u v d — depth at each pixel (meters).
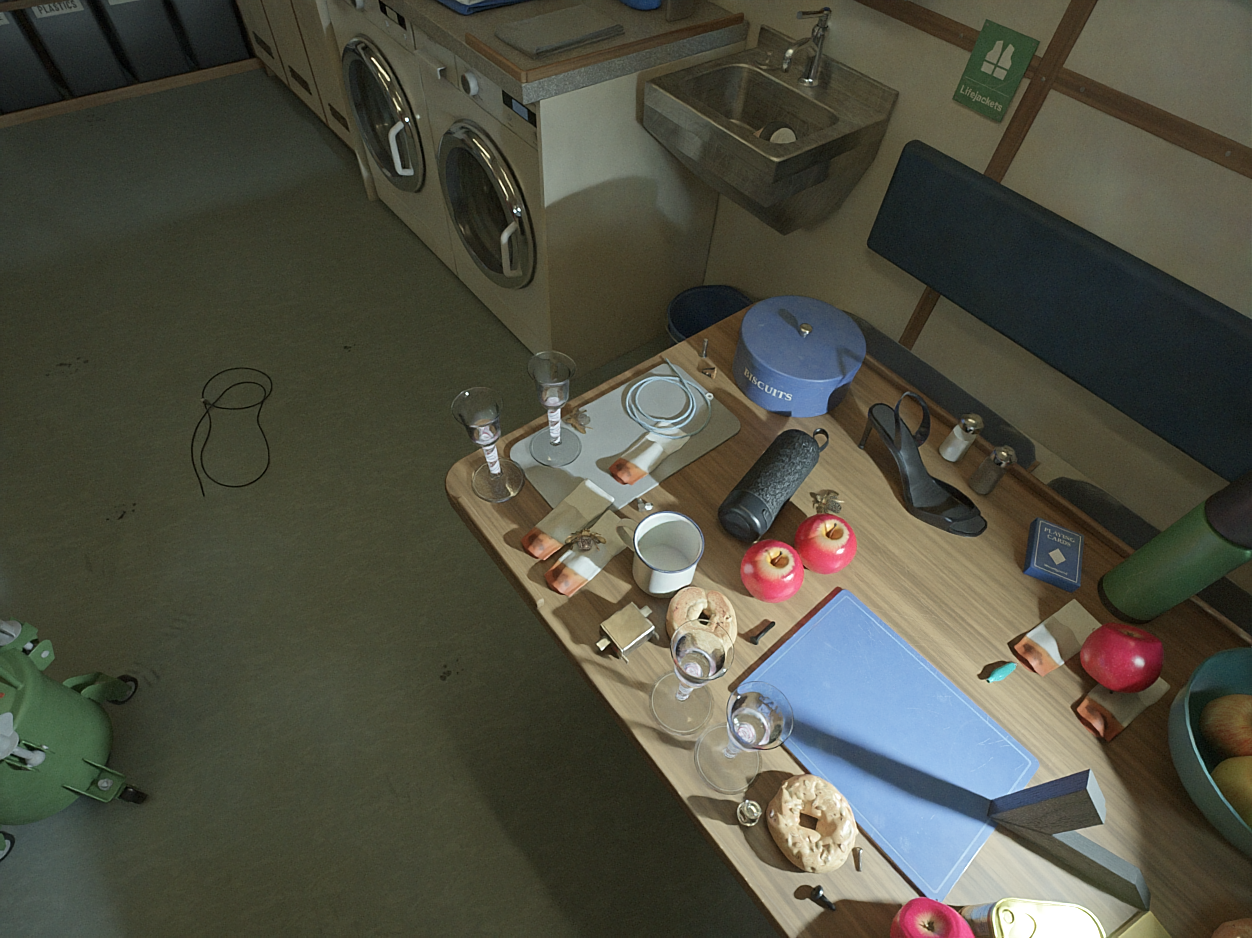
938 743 0.771
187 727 1.429
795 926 0.662
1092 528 0.961
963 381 1.613
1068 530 0.946
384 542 1.724
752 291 2.044
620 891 1.300
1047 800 0.637
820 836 0.692
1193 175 1.084
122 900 1.241
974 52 1.243
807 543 0.858
